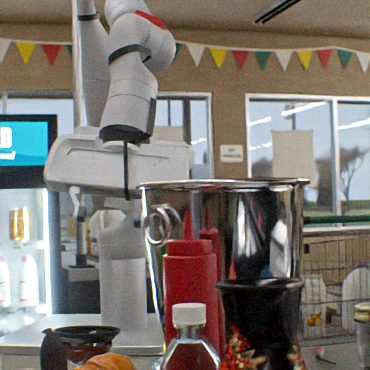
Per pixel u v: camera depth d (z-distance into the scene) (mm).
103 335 909
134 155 1048
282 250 849
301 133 9258
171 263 756
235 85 8895
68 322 1595
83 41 1396
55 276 2597
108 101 1082
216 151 8798
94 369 769
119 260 1464
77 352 912
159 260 862
